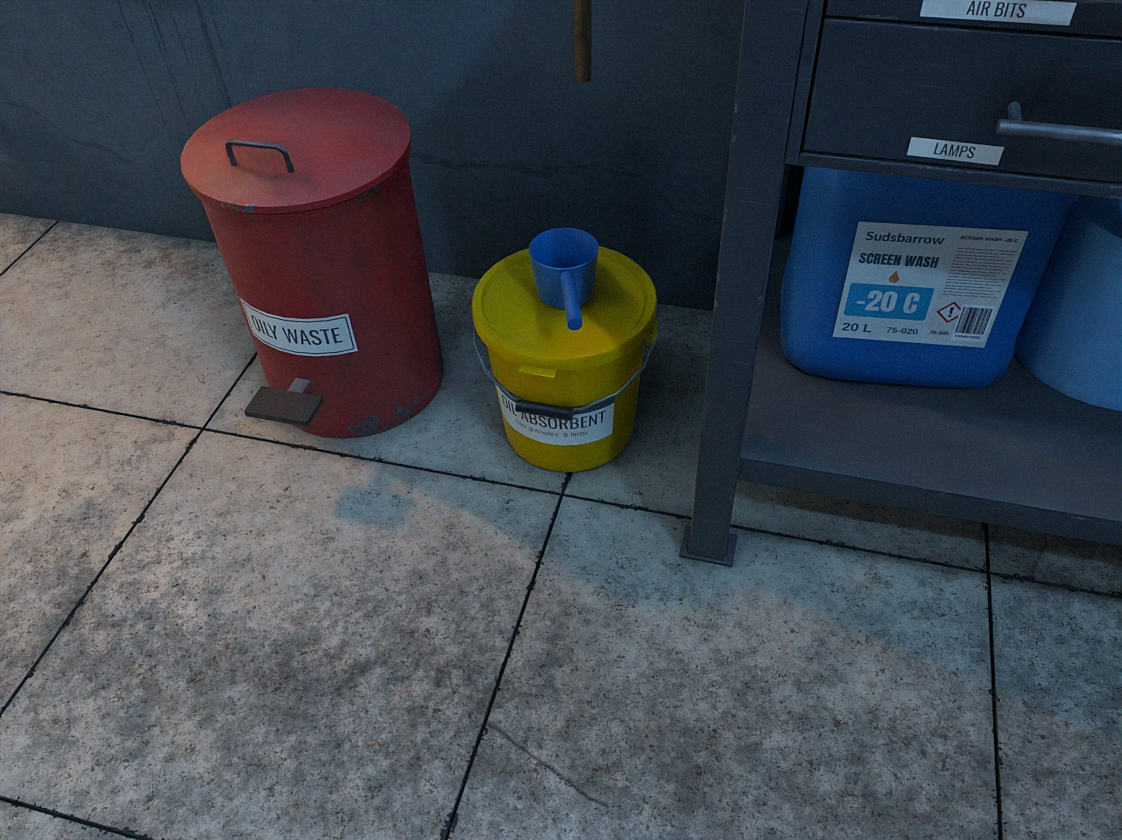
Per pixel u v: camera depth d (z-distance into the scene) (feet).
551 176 5.148
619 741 3.752
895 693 3.849
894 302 3.697
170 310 5.711
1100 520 3.535
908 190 3.331
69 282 5.939
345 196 3.925
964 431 3.842
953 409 3.928
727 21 4.309
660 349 5.315
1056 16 2.346
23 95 5.703
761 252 3.056
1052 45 2.398
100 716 3.906
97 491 4.746
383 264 4.309
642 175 4.997
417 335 4.750
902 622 4.071
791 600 4.166
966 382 3.933
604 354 4.062
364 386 4.696
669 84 4.597
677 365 5.221
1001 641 3.992
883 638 4.022
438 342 5.114
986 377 3.911
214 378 5.284
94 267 6.037
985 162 2.658
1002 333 3.755
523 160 5.121
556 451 4.583
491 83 4.840
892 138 2.685
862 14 2.462
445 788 3.648
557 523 4.504
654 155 4.894
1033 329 3.970
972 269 3.534
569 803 3.591
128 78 5.410
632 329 4.148
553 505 4.579
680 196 5.029
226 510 4.632
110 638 4.159
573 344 4.119
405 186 4.290
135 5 5.053
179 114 5.501
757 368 4.138
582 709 3.850
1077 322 3.748
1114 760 3.628
